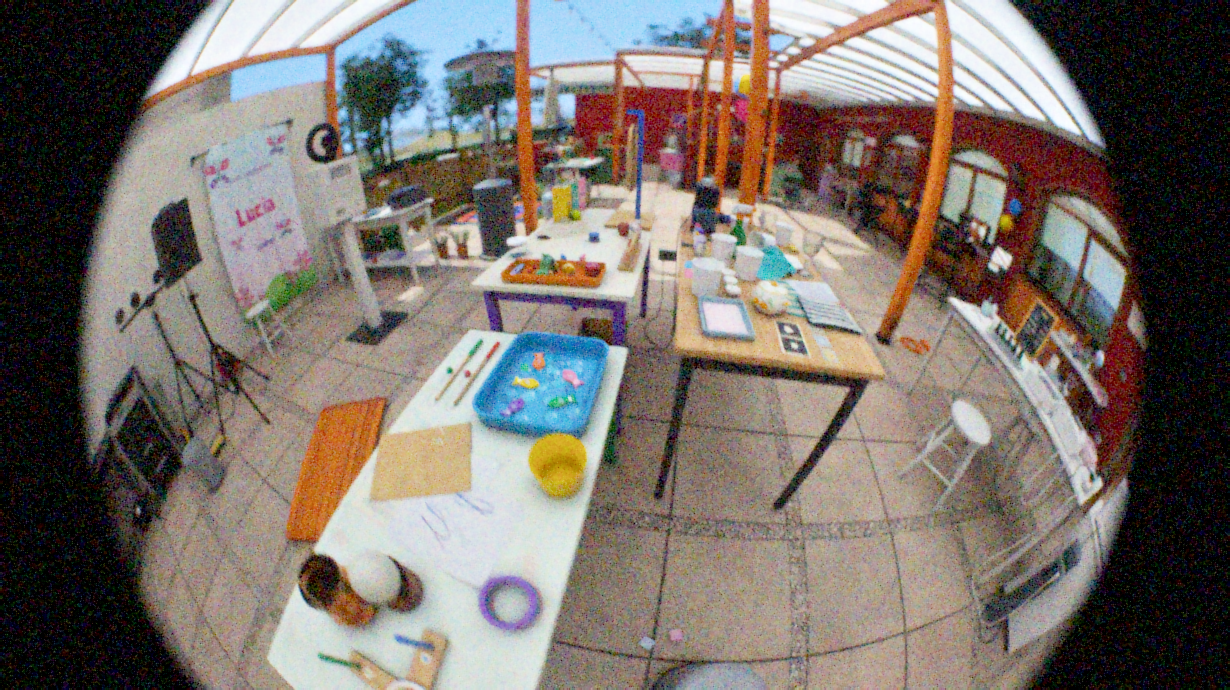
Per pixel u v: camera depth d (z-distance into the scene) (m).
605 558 1.077
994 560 0.650
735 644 0.788
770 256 1.137
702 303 0.934
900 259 4.284
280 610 0.597
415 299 2.630
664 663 0.758
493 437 0.806
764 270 1.153
